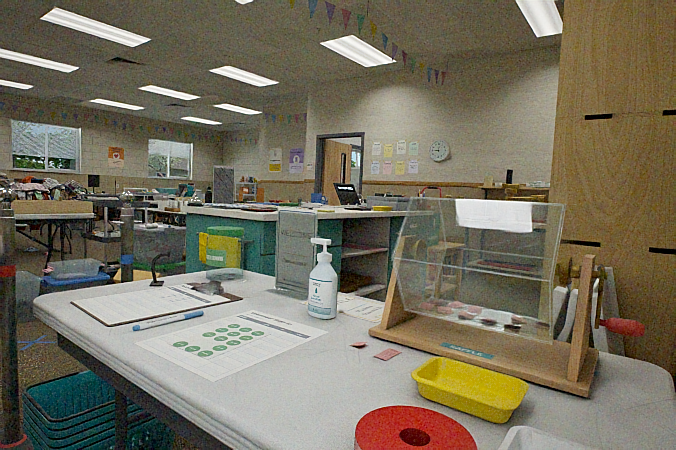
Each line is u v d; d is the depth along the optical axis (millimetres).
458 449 395
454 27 4622
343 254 2324
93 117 10678
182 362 620
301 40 5250
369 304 998
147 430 1462
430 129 5987
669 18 1123
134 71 7001
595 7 1231
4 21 4959
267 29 4935
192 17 4667
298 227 1062
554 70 4962
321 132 7252
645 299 1182
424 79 6015
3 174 5457
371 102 6592
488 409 487
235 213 1852
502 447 393
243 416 480
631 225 1197
